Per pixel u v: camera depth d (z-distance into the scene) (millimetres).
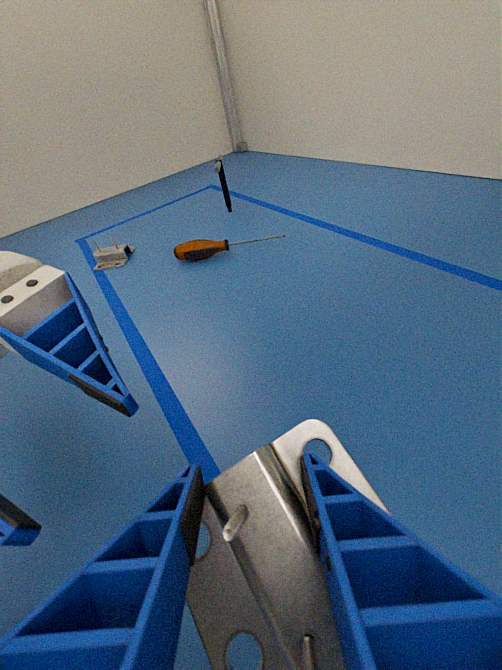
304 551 83
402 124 558
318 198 570
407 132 558
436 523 172
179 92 852
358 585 65
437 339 269
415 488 186
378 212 478
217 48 826
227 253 473
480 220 402
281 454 111
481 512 171
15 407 308
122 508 212
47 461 252
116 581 64
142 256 527
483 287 307
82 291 471
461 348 257
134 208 755
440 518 173
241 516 79
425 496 182
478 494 178
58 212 832
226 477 93
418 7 453
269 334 316
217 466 221
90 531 204
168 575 64
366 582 64
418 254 371
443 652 50
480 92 445
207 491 93
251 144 969
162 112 853
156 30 754
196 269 453
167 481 220
